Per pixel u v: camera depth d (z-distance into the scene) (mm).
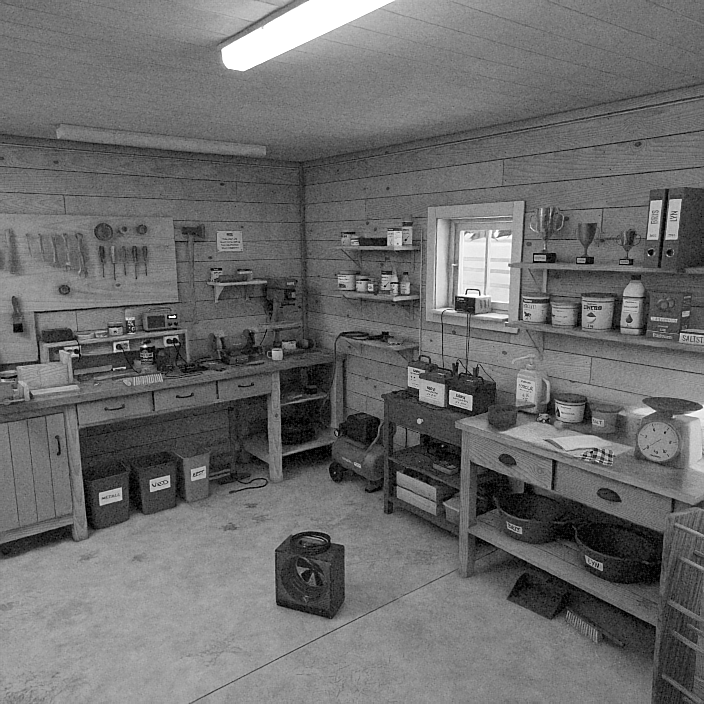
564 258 3094
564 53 2042
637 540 2826
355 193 4356
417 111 2925
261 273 4752
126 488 3822
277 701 2368
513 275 3332
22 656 2652
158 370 3994
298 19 1570
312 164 4706
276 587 2943
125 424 4270
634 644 2691
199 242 4403
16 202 3672
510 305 3372
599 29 1816
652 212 2441
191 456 4293
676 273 2676
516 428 2943
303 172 4838
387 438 3820
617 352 2932
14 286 3702
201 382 3907
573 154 2989
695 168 2569
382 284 4044
